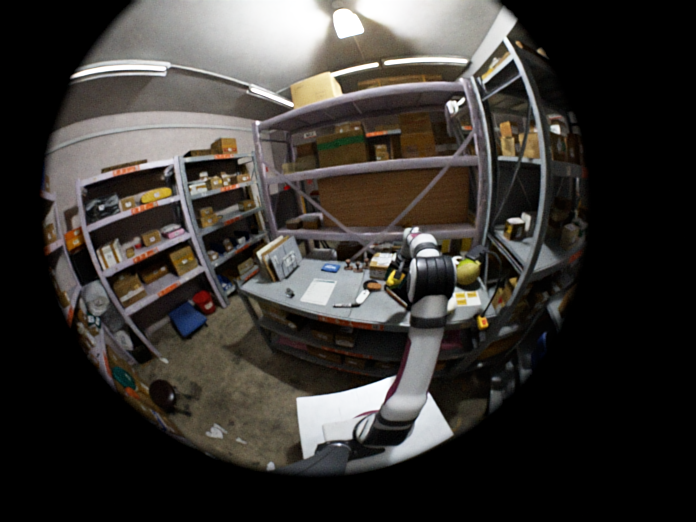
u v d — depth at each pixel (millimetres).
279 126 1389
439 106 971
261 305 1053
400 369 132
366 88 849
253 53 1138
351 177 1129
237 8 499
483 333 283
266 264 996
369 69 1622
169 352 861
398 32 892
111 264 670
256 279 1072
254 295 916
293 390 754
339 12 605
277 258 1044
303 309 758
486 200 657
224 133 2553
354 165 978
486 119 523
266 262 1000
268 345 1162
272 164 3768
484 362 340
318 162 1233
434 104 989
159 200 1243
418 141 829
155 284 1195
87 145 487
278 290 936
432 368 104
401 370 127
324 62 1540
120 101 688
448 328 439
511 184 416
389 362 710
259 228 3094
